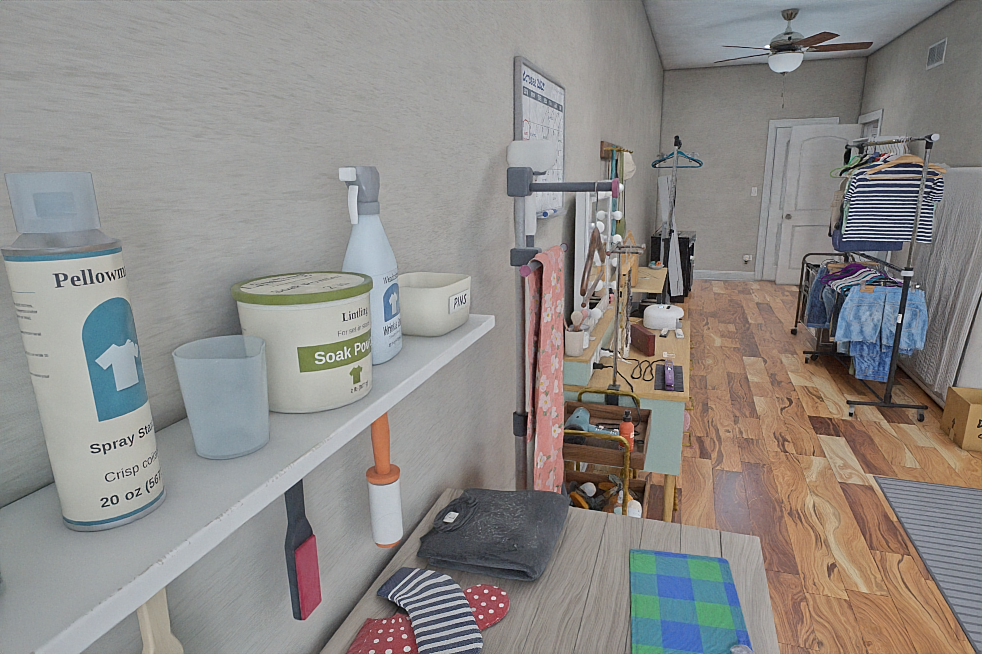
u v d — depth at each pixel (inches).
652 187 291.34
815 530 101.96
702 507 109.49
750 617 34.41
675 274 240.22
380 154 36.93
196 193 23.41
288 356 22.85
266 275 27.62
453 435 52.21
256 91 26.22
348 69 32.96
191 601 24.52
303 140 29.58
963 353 141.62
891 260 198.31
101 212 19.68
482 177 55.09
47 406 15.10
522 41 64.55
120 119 20.12
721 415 150.08
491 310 60.23
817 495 112.79
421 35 41.26
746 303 273.52
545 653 32.11
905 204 146.89
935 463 124.07
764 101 304.85
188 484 18.35
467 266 52.83
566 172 91.44
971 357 138.82
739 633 33.05
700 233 330.39
